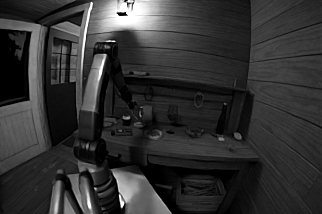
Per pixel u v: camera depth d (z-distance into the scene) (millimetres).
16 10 643
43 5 860
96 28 1132
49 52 1431
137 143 835
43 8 917
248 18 981
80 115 364
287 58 574
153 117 1264
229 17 1006
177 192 1194
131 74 1112
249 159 756
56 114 1841
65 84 1987
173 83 1222
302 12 361
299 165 420
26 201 684
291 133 528
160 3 1031
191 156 778
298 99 496
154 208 536
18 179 859
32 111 1315
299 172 407
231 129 1207
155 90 1200
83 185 142
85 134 365
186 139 970
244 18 987
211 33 1072
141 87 1203
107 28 1128
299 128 472
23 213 545
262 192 649
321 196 231
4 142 857
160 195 1214
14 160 984
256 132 907
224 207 925
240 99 1129
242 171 814
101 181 391
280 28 590
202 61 1148
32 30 1003
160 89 1194
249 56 1084
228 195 882
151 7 1048
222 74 1162
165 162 836
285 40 565
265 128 794
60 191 119
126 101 740
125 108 1271
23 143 1170
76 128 2471
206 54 1128
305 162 386
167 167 1455
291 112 547
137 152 811
